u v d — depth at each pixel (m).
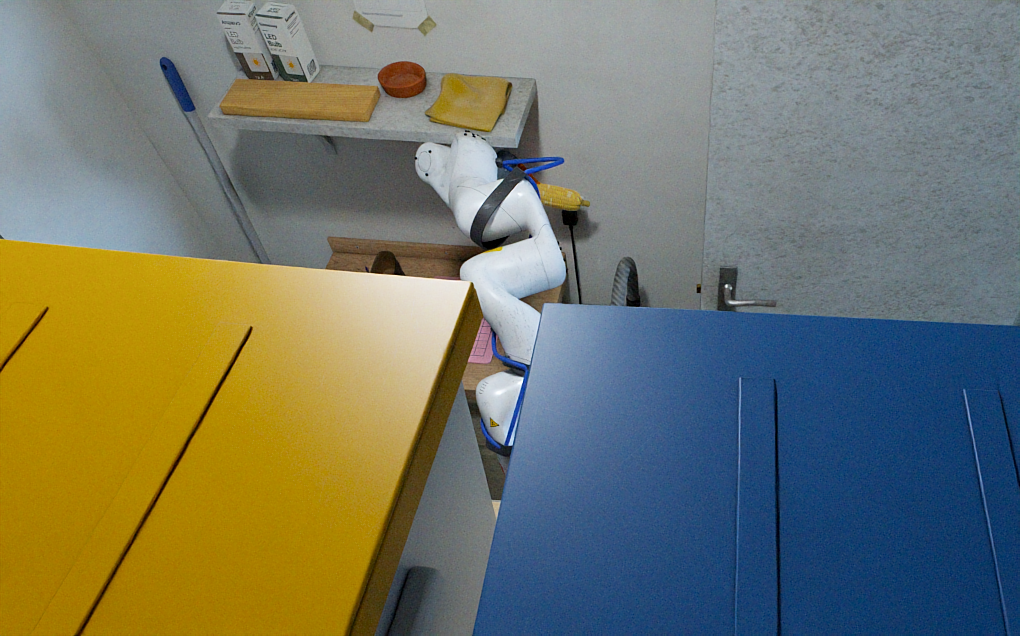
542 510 0.210
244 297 0.254
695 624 0.193
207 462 0.218
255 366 0.238
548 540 0.205
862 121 1.362
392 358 0.240
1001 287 1.707
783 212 1.530
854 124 1.366
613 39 1.432
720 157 1.422
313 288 0.257
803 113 1.348
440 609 0.283
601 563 0.202
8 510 0.210
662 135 1.591
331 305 0.252
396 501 0.214
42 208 1.481
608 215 1.781
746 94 1.317
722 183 1.470
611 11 1.390
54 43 1.483
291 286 0.257
